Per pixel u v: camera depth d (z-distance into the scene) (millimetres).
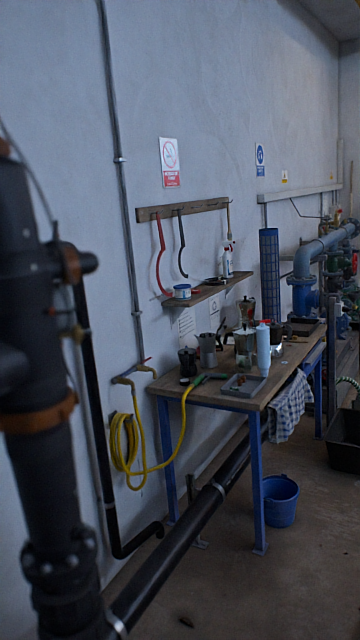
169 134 2430
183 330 2679
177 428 2688
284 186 4101
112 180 2050
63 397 1196
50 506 1224
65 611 1289
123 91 2080
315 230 5107
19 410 1135
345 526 2428
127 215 2108
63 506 1244
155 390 2327
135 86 2154
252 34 3293
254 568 2212
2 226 1032
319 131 5009
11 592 1692
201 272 2833
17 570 1710
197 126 2683
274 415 2200
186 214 2594
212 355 2509
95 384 1902
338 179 5859
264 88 3552
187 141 2595
